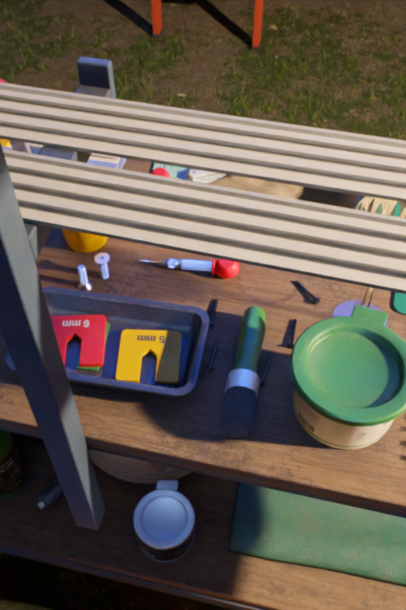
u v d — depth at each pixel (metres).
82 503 0.790
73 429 0.670
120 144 0.544
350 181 0.515
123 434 0.718
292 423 0.726
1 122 0.560
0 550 1.209
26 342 0.535
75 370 0.765
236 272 0.843
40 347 0.541
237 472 0.698
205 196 0.497
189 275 0.857
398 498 0.673
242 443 0.711
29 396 0.607
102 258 0.834
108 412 0.735
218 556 1.162
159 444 0.711
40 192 0.509
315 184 0.510
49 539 1.182
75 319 0.798
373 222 0.487
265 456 0.702
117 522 1.200
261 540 1.161
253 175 0.518
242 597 1.120
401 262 0.463
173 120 0.555
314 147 0.540
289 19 2.776
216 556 1.162
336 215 0.492
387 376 0.677
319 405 0.647
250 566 1.151
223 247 0.472
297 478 0.686
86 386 0.756
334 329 0.706
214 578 1.139
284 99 2.435
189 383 0.722
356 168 0.524
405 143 0.537
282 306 0.825
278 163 0.520
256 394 0.722
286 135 0.541
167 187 0.503
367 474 0.689
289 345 0.782
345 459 0.699
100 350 0.770
